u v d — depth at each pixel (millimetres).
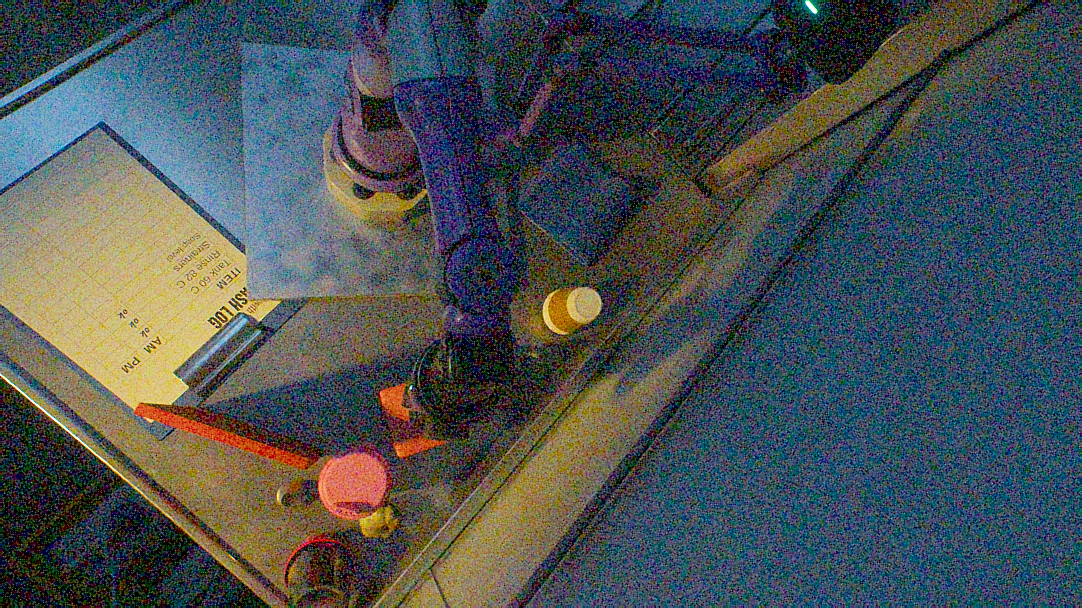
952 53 620
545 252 885
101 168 723
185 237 738
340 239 782
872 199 483
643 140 966
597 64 605
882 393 285
